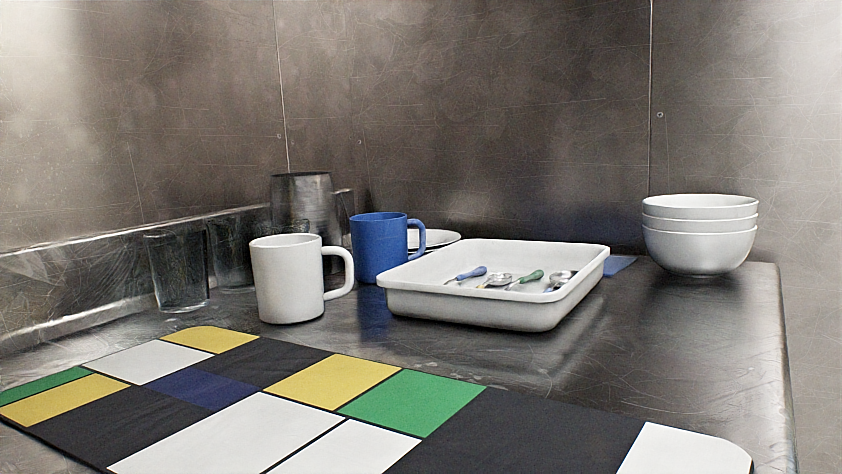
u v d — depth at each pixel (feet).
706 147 2.787
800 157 2.612
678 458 1.149
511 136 3.253
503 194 3.339
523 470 1.137
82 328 2.207
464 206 3.475
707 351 1.687
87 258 2.252
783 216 2.687
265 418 1.404
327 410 1.428
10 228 2.071
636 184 2.975
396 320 2.114
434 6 3.337
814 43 2.511
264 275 2.089
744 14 2.615
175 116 2.633
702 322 1.926
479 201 3.421
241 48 2.941
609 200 3.054
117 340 2.058
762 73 2.622
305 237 2.284
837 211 2.583
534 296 1.823
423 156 3.550
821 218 2.617
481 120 3.324
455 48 3.322
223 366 1.742
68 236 2.248
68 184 2.239
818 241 2.638
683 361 1.628
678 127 2.831
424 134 3.519
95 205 2.334
